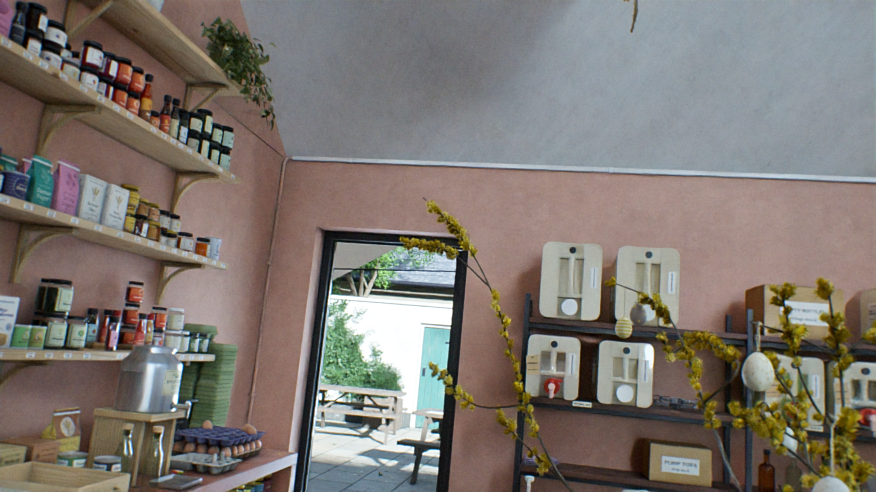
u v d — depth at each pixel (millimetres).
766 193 3393
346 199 3784
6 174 1741
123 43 2412
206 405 2773
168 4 2668
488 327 3510
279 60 3444
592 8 2963
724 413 3066
